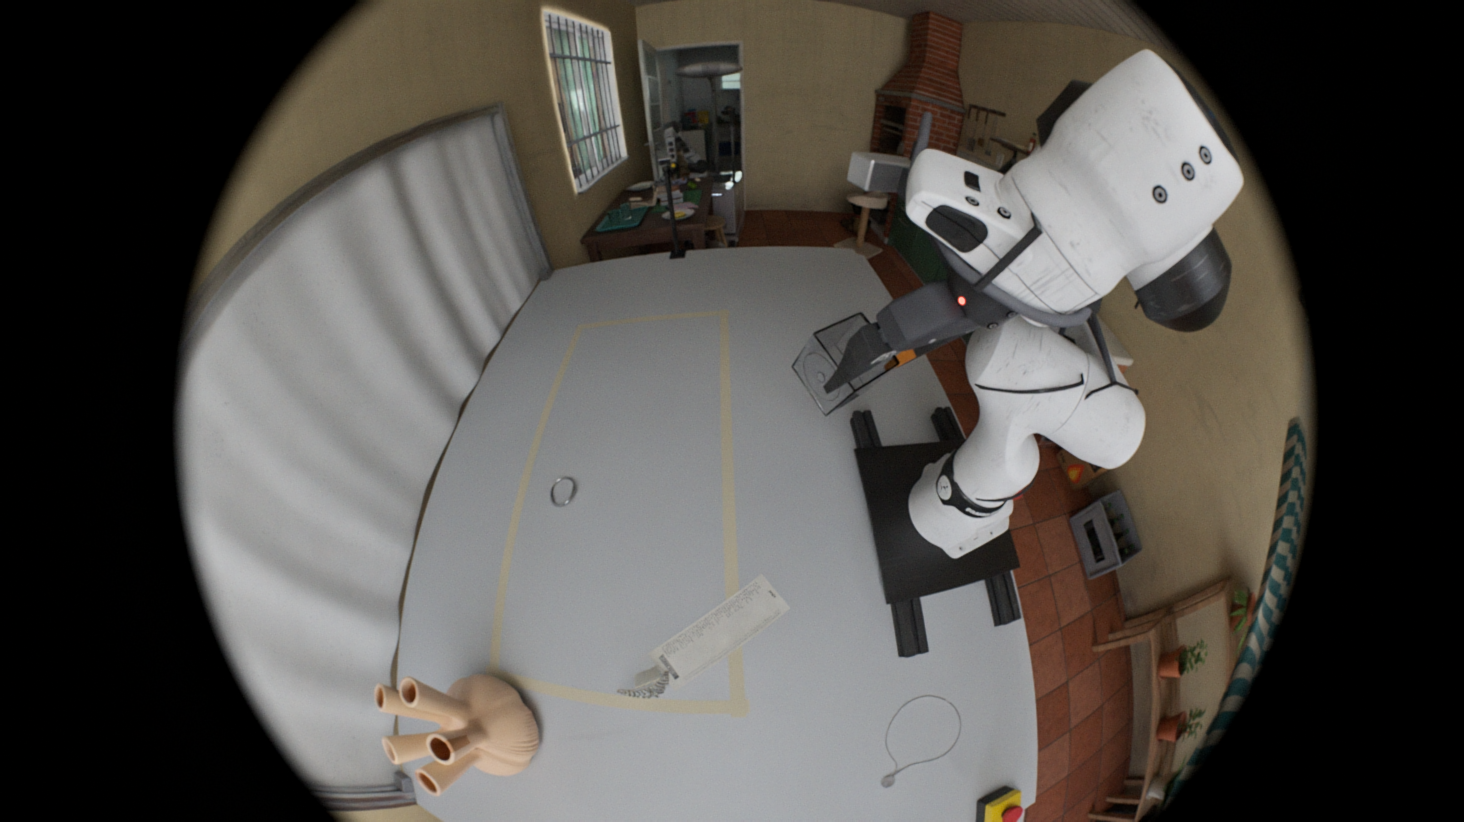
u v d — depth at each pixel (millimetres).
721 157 5528
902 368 817
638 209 1874
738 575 534
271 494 153
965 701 365
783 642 465
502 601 480
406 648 371
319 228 205
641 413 741
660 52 2677
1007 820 147
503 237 888
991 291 137
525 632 451
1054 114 80
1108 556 984
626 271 1143
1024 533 1322
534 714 361
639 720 381
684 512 603
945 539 482
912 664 424
